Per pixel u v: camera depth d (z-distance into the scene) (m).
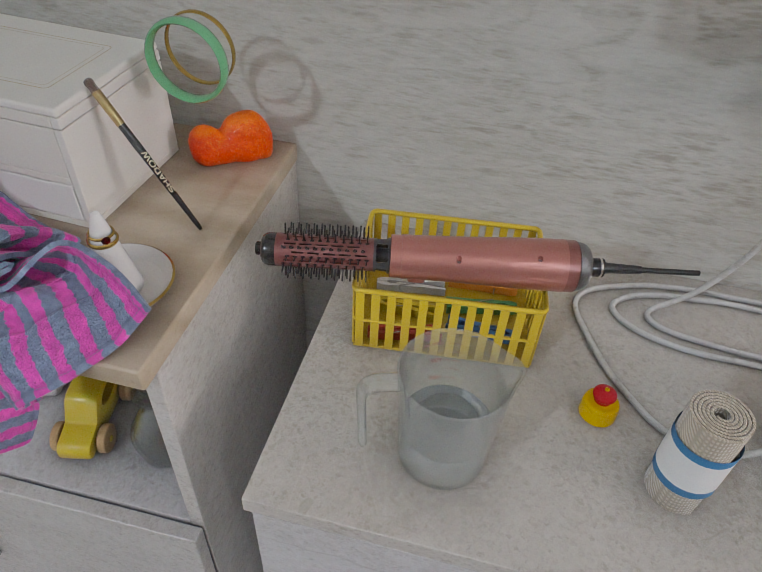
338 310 0.654
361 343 0.614
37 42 0.601
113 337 0.476
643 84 0.591
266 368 0.779
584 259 0.543
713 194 0.646
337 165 0.733
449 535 0.482
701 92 0.584
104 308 0.486
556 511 0.500
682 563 0.474
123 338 0.474
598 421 0.555
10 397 0.485
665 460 0.485
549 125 0.639
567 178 0.673
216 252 0.574
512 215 0.721
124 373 0.473
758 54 0.552
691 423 0.451
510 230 0.735
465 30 0.597
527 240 0.551
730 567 0.473
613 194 0.673
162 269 0.544
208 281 0.556
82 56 0.583
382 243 0.550
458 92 0.639
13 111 0.522
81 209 0.580
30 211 0.601
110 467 0.716
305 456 0.526
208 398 0.614
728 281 0.710
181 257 0.567
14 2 0.696
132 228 0.594
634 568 0.470
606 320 0.659
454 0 0.582
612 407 0.553
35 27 0.626
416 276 0.553
